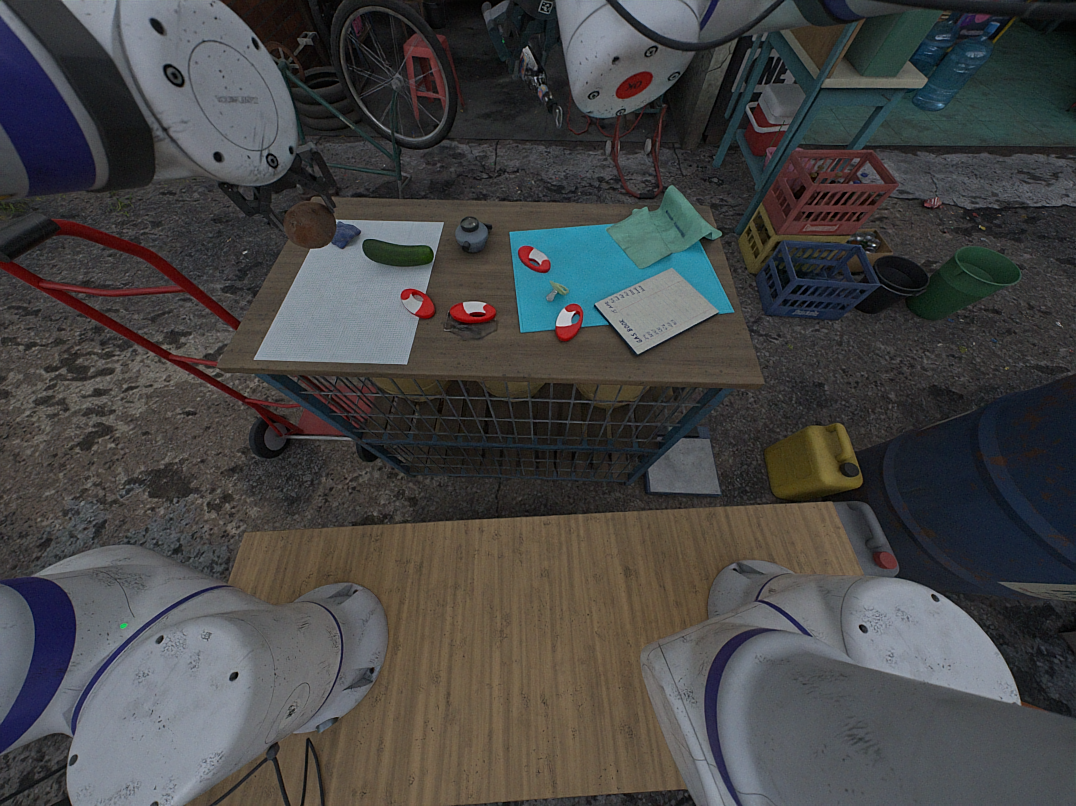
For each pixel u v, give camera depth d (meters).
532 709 0.534
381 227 0.807
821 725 0.208
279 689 0.363
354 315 0.682
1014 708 0.158
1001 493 0.876
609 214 0.830
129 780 0.297
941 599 0.359
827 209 1.682
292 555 0.636
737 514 0.669
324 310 0.688
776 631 0.314
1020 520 0.853
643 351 0.629
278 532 0.654
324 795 0.491
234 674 0.335
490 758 0.508
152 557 0.450
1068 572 0.831
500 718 0.529
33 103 0.156
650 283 0.707
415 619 0.589
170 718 0.316
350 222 0.815
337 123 2.774
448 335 0.659
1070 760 0.125
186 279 0.739
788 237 1.826
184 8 0.186
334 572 0.622
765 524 0.661
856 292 1.701
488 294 0.709
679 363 0.629
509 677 0.552
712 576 0.619
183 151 0.208
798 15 0.250
